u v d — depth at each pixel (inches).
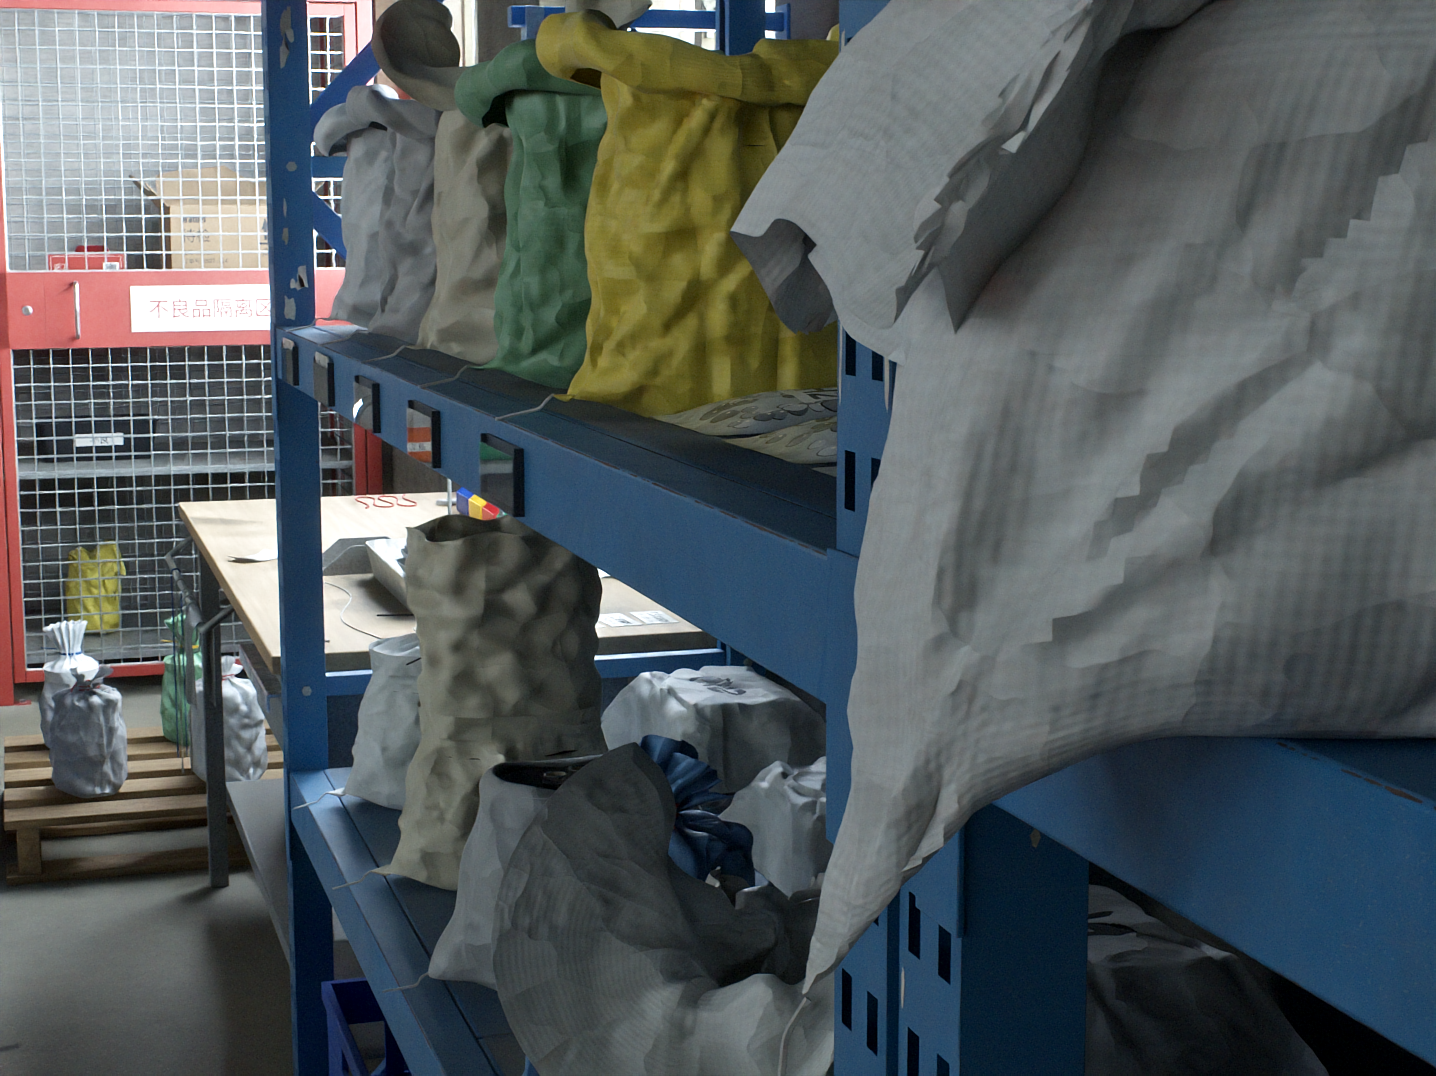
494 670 86.21
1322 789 21.32
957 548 21.73
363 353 83.36
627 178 54.91
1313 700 21.11
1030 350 20.92
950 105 21.85
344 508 167.91
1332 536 20.19
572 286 64.92
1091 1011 62.83
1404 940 20.15
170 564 163.36
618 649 117.31
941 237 19.79
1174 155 19.99
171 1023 144.70
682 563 41.61
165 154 265.54
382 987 80.60
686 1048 46.66
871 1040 34.91
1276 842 22.15
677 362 54.74
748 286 54.41
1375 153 19.24
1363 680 20.83
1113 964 64.08
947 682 22.04
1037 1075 30.44
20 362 263.91
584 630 87.30
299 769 106.79
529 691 86.30
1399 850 20.16
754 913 51.33
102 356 265.57
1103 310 20.55
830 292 25.46
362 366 78.52
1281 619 20.50
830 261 22.69
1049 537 21.53
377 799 99.23
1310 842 21.56
